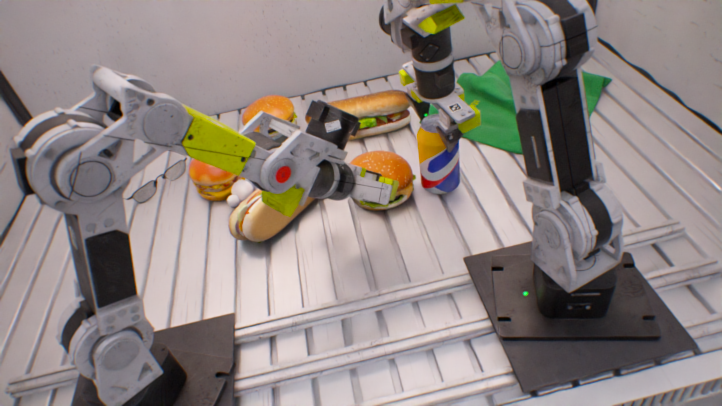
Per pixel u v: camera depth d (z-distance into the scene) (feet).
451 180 2.703
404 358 2.079
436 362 2.058
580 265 1.890
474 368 2.007
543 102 1.606
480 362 2.018
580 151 1.713
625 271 2.099
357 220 2.790
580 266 1.887
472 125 2.280
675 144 2.816
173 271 2.649
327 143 1.929
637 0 3.286
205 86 3.676
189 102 3.732
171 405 1.936
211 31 3.435
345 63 3.767
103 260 1.514
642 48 3.376
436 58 2.183
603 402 1.840
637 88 3.274
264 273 2.544
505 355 2.024
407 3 1.989
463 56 3.914
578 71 1.630
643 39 3.342
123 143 1.386
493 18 1.571
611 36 3.708
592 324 1.941
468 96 3.462
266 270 2.563
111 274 1.554
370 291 2.365
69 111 1.434
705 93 2.910
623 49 3.565
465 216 2.637
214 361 2.064
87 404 2.000
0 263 2.899
